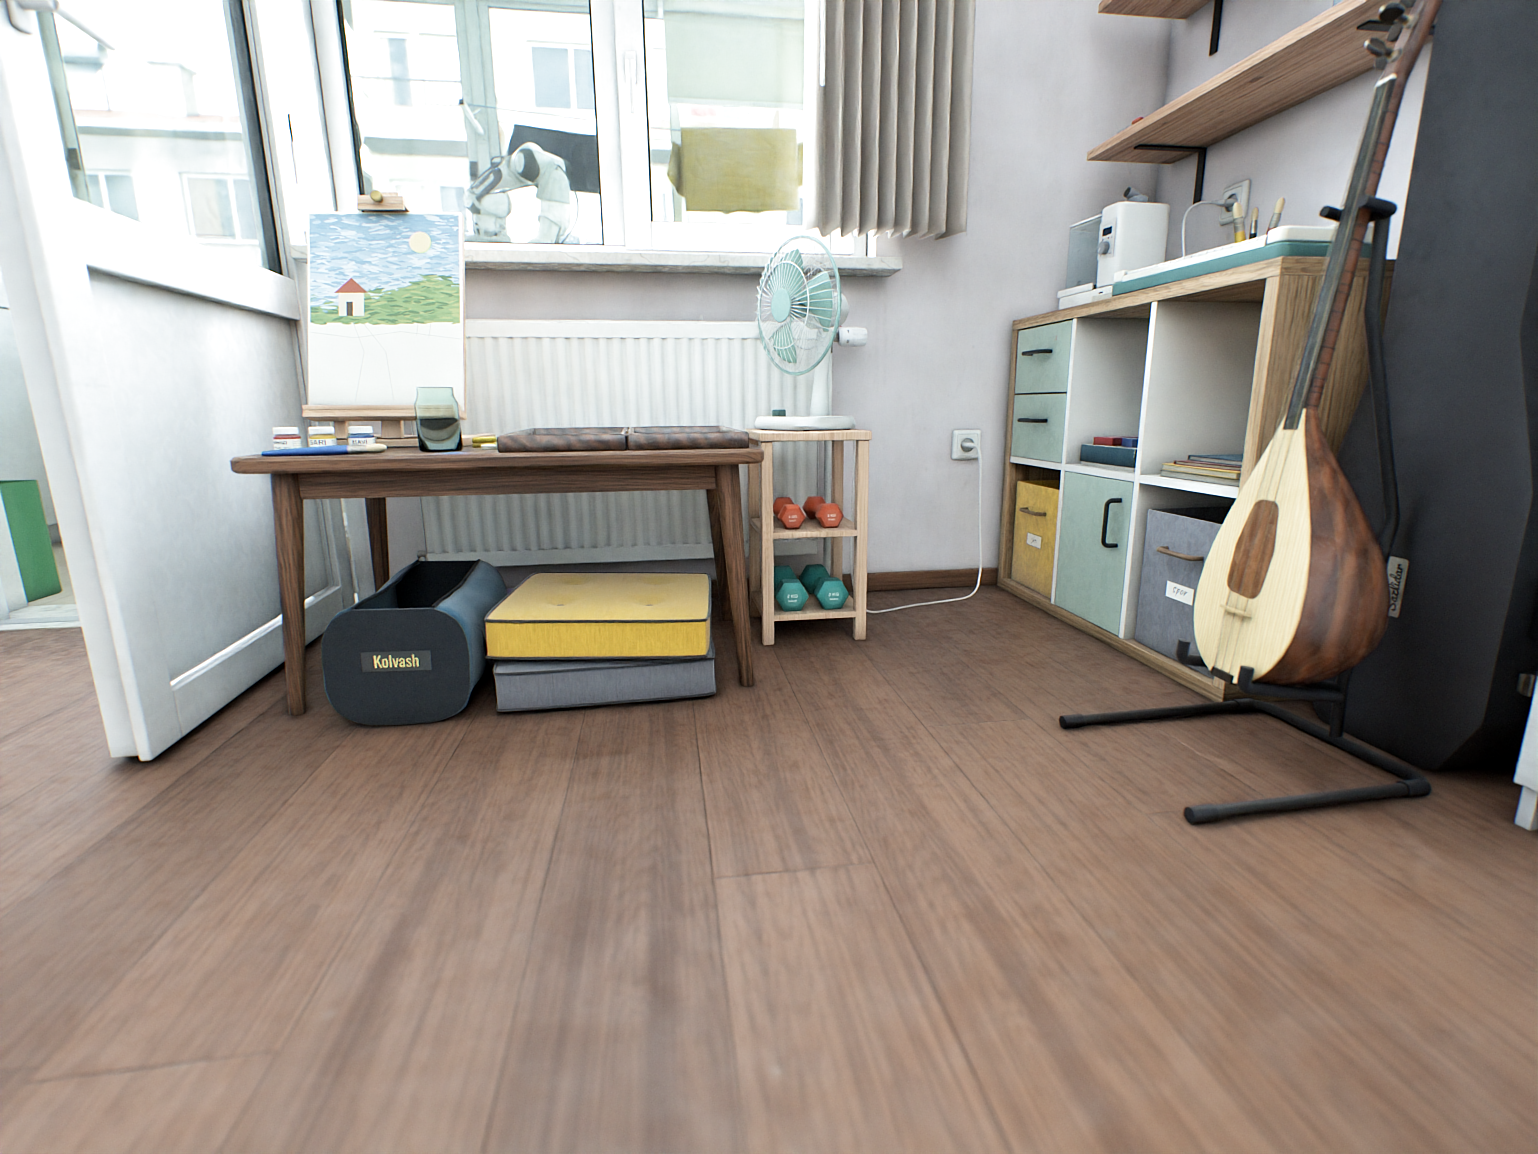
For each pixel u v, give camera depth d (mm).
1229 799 1035
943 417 2123
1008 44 1931
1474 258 1006
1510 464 974
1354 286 1211
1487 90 982
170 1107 591
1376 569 1013
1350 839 938
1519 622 1000
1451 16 1022
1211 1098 592
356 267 1483
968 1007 683
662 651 1348
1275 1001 687
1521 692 1018
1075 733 1244
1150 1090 599
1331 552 993
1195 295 1410
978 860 902
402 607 1643
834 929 785
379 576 1737
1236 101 1589
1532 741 929
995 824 978
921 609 1999
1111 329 1790
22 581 2080
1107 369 1811
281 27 1720
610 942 769
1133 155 1933
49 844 951
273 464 1220
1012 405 2102
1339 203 1524
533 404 1831
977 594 2150
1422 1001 685
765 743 1217
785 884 860
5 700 1424
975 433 2136
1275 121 1670
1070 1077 611
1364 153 989
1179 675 1460
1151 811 1006
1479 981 708
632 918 805
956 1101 591
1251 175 1743
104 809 1033
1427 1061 623
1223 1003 685
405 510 1957
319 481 1293
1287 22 1628
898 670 1544
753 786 1081
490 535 1884
